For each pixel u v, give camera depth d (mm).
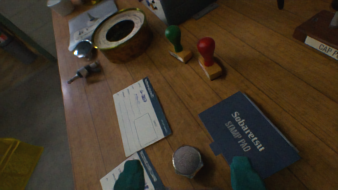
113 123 288
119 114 292
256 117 210
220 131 214
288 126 206
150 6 398
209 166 209
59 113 1660
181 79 294
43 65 2249
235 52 290
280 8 290
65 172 1291
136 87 314
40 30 1910
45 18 1860
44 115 1712
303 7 297
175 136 243
